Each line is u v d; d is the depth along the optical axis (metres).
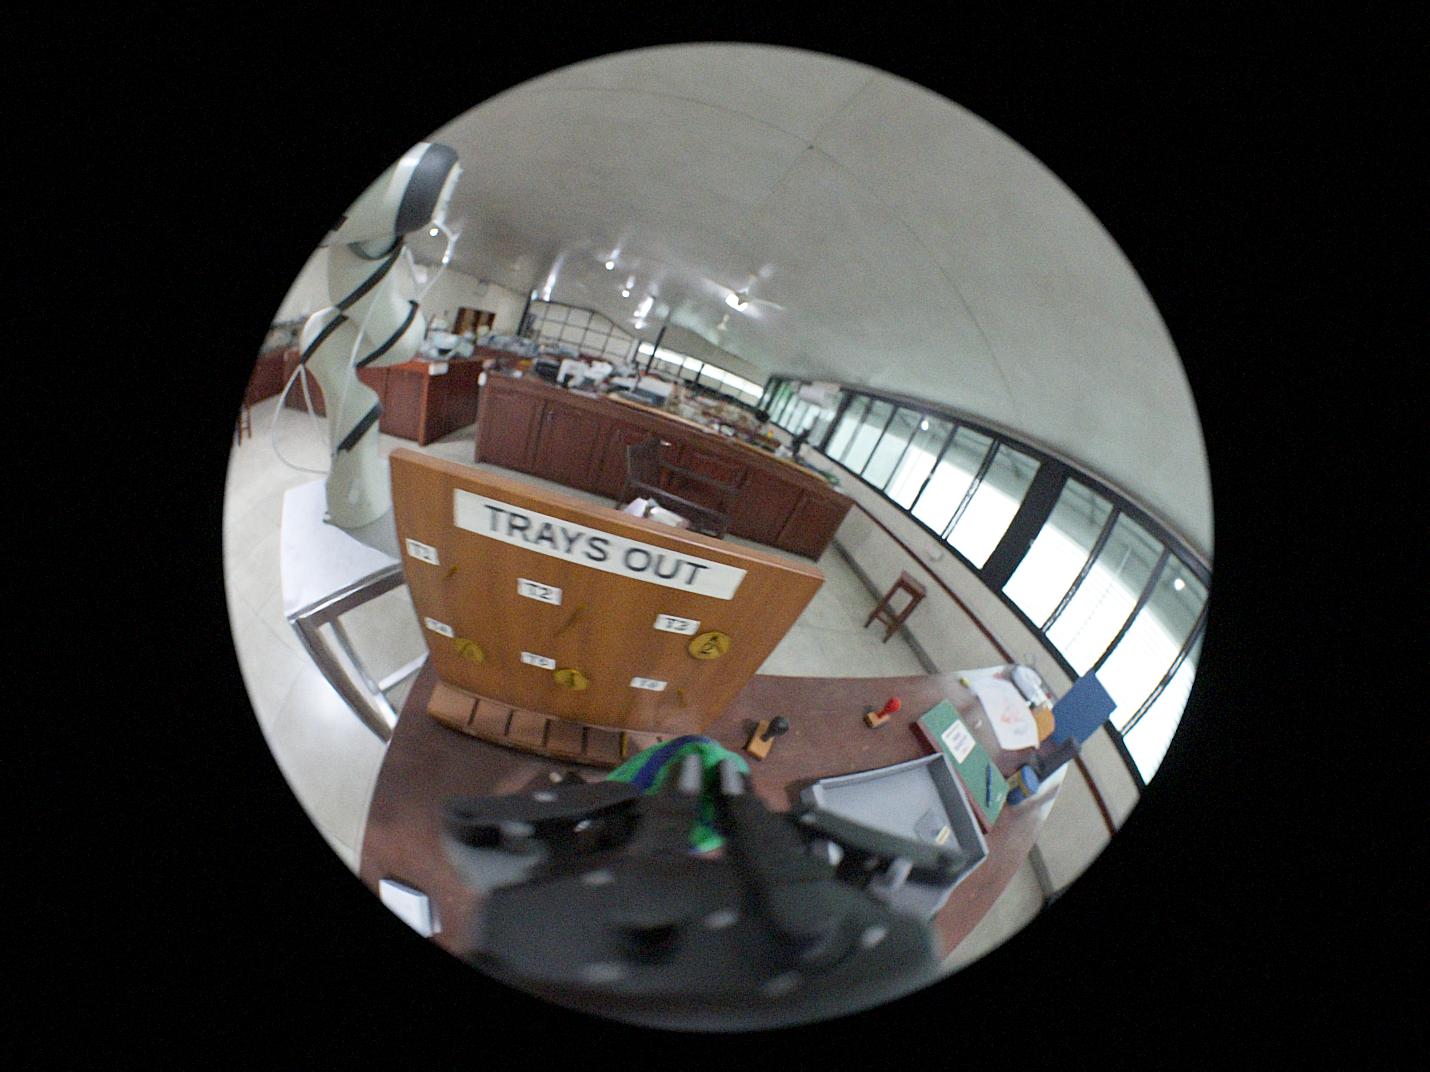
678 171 1.187
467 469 0.148
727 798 0.081
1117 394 0.531
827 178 0.886
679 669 0.256
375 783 0.100
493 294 7.308
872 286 1.803
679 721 0.312
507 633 0.209
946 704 0.567
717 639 0.231
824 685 0.541
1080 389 0.820
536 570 0.183
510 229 2.361
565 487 2.650
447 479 0.139
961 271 0.969
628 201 1.743
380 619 0.826
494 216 1.837
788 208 1.377
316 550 0.200
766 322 4.458
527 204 1.676
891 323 2.145
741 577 0.210
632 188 1.490
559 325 11.225
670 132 0.720
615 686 0.260
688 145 0.855
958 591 2.358
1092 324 0.427
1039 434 1.576
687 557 0.195
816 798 0.281
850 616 2.756
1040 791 0.331
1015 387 1.452
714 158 0.976
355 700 0.235
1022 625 1.635
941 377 2.315
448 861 0.092
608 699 0.271
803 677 0.542
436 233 1.881
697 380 13.892
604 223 2.309
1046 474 1.614
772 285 2.945
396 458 0.122
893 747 0.440
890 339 2.432
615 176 1.284
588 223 2.321
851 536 4.089
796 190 1.129
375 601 0.864
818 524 3.249
